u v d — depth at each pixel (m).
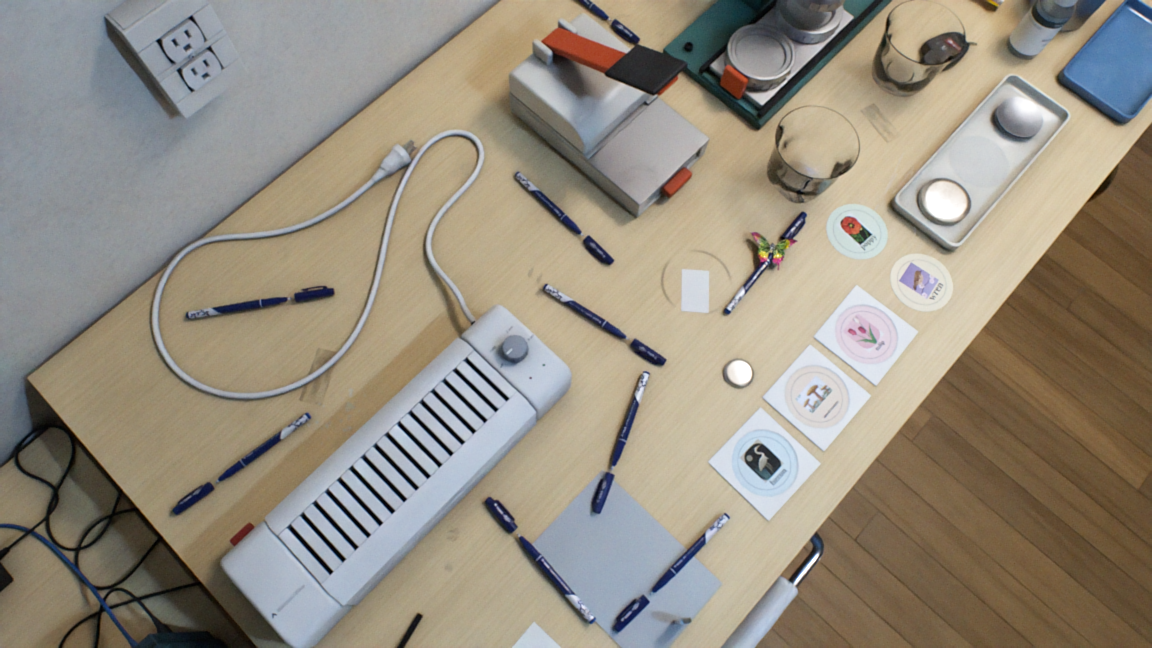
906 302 0.891
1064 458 1.731
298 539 0.733
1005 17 1.032
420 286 0.883
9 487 0.895
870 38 1.015
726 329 0.875
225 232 0.899
